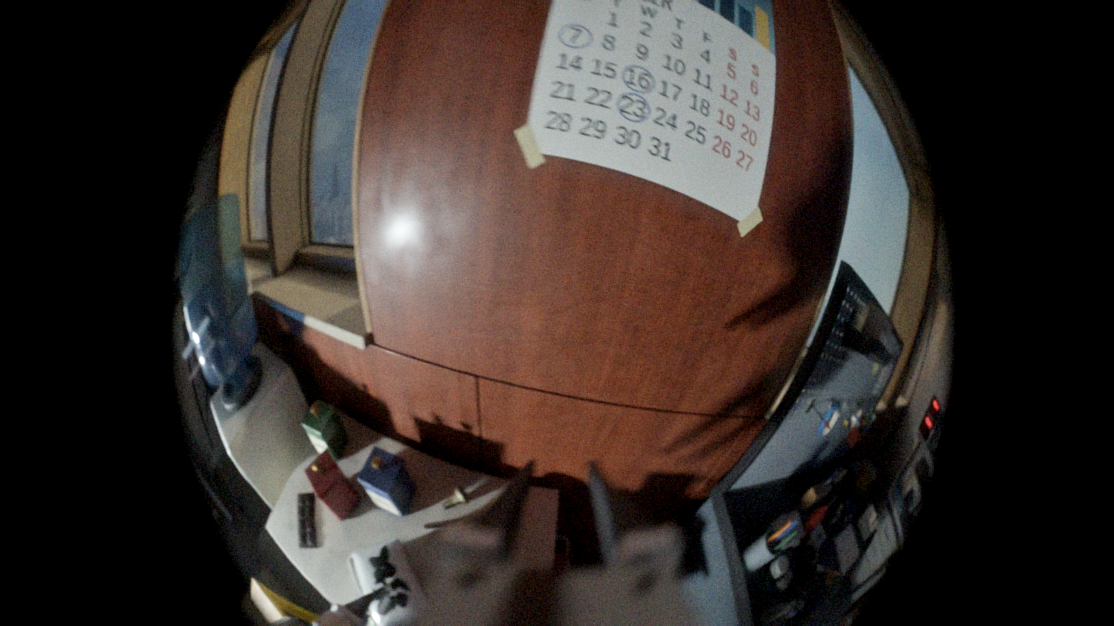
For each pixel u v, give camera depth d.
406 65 0.199
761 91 0.183
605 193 0.279
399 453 0.470
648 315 0.343
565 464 0.502
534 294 0.340
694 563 0.450
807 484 0.450
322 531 0.231
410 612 0.190
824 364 0.298
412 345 0.393
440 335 0.379
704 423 0.434
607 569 0.906
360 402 0.491
